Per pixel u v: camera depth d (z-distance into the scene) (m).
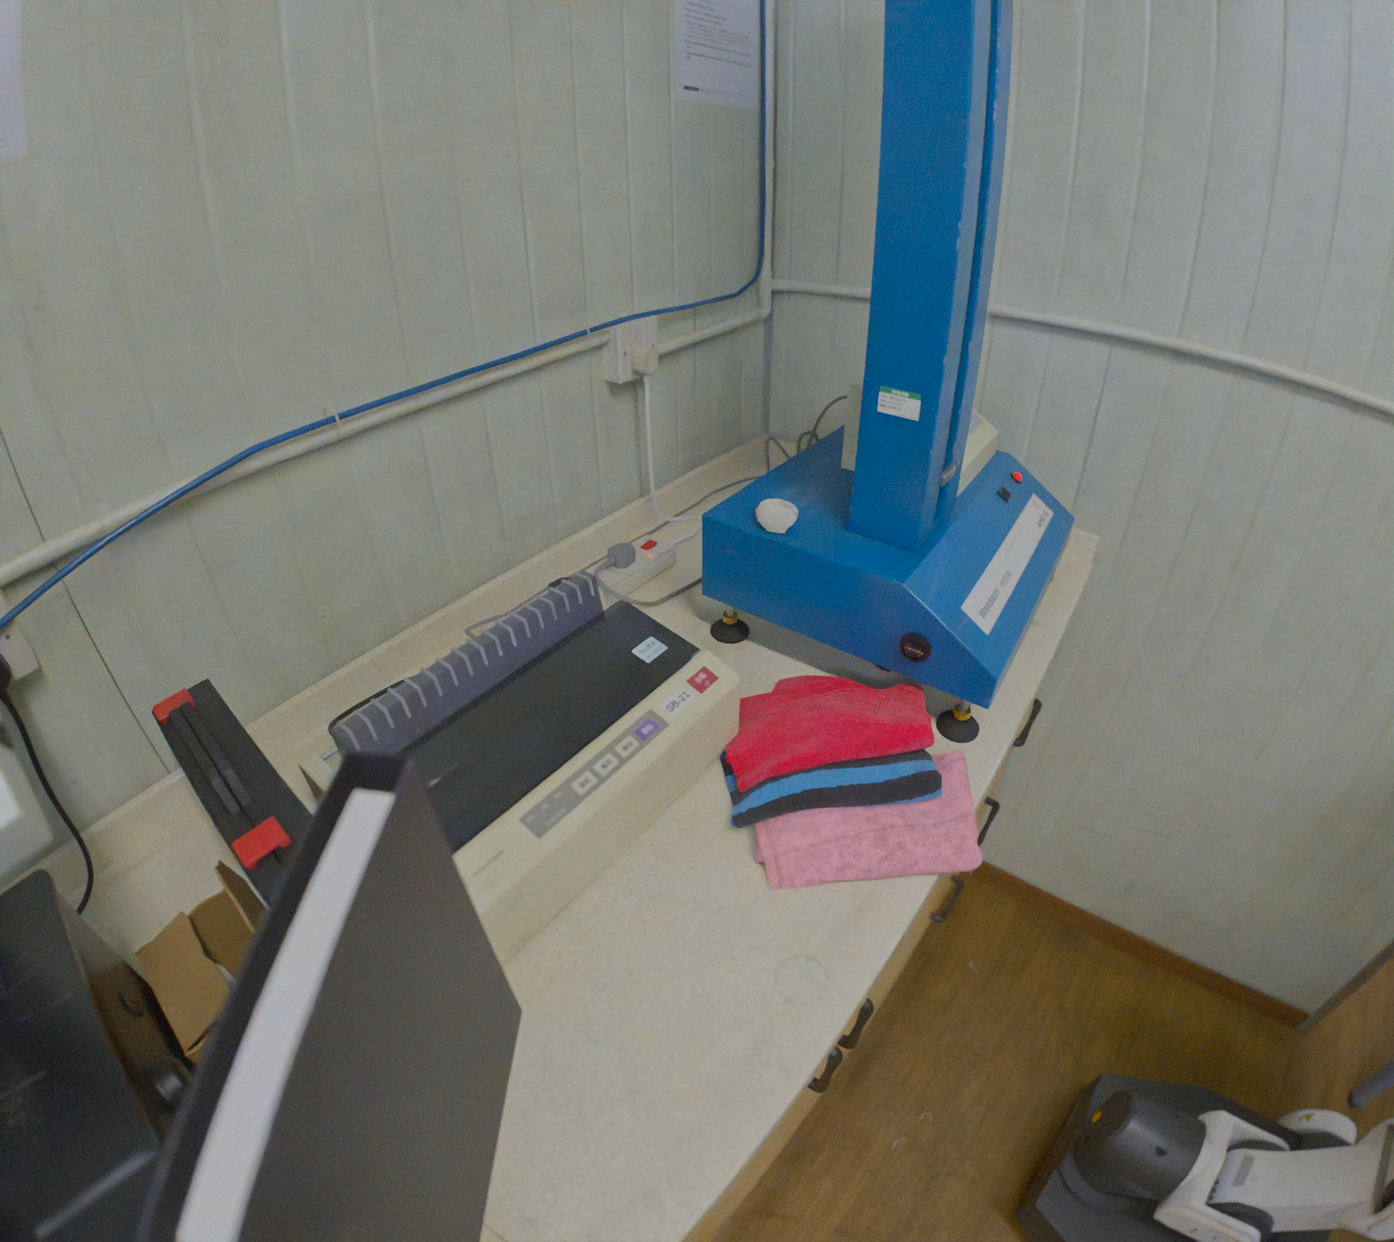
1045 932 1.451
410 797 0.333
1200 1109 0.914
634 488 1.144
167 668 0.627
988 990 1.350
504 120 0.694
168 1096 0.314
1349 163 0.543
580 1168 0.417
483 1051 0.418
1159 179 0.738
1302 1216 0.556
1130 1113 0.810
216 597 0.651
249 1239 0.156
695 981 0.544
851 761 0.680
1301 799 0.972
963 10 0.441
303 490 0.693
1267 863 1.062
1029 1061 1.204
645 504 1.154
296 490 0.686
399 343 0.719
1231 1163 0.722
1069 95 0.752
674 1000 0.530
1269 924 1.099
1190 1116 0.792
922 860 0.606
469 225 0.724
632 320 0.961
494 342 0.820
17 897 0.341
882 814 0.635
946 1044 1.260
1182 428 0.888
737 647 0.910
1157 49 0.636
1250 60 0.560
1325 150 0.558
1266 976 1.141
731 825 0.679
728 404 1.267
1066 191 0.832
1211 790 1.096
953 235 0.561
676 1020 0.516
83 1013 0.287
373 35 0.531
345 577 0.775
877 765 0.671
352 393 0.697
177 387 0.544
